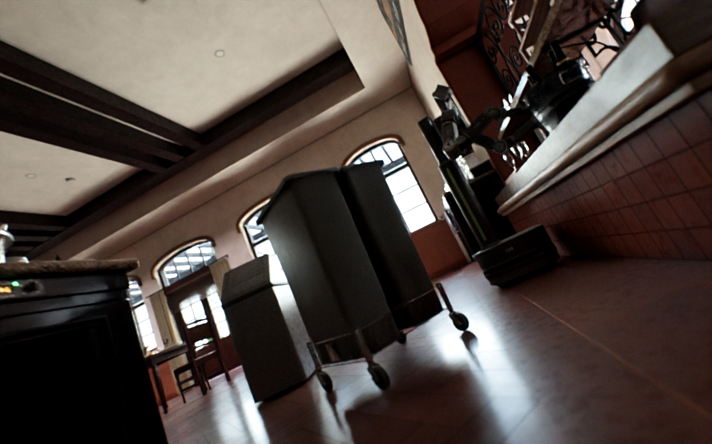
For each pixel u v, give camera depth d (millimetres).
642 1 1248
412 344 1717
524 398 716
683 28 754
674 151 915
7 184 5262
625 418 523
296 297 1613
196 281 7806
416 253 1596
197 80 4988
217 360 7470
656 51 791
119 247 7994
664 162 970
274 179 7422
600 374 673
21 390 1083
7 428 1015
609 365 690
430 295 1535
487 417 709
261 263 2303
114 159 5420
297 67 5650
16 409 1052
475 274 3670
